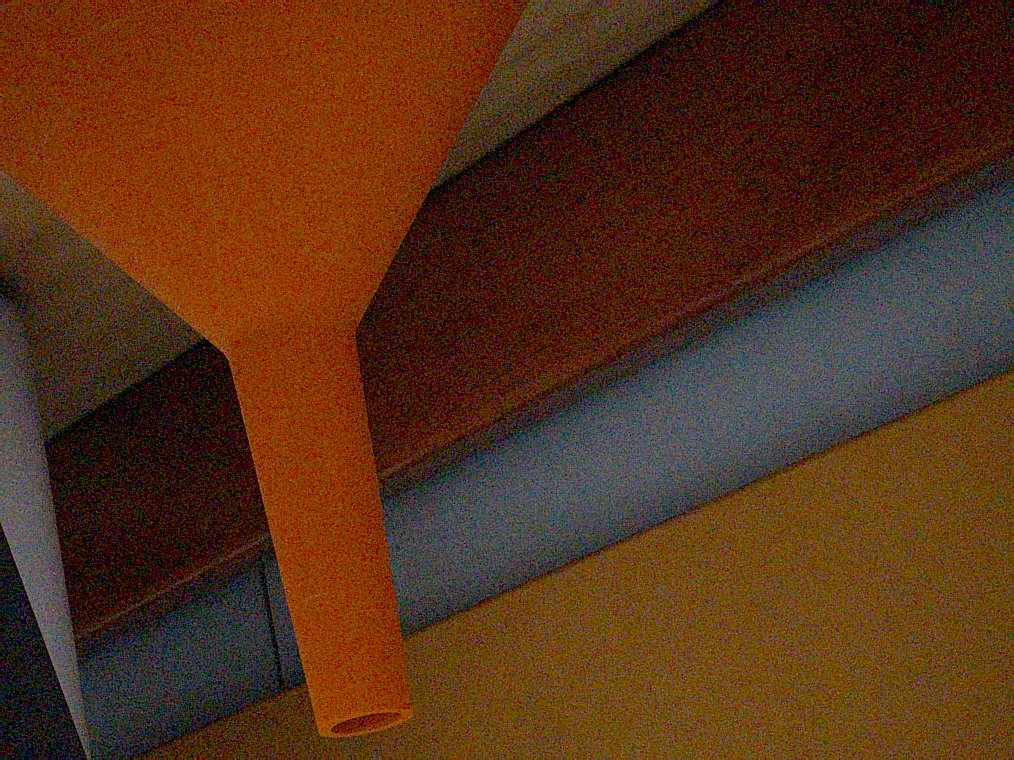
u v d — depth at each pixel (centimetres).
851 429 39.0
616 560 41.1
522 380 42.6
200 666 53.3
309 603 28.5
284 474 29.0
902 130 36.1
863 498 36.9
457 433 44.1
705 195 39.3
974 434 35.3
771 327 40.5
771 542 38.3
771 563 38.3
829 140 37.2
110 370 51.5
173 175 29.1
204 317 30.0
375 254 30.3
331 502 28.8
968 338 37.3
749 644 38.6
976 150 35.1
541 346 42.2
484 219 43.6
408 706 28.4
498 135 43.1
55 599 42.9
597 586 41.4
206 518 50.2
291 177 29.1
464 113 31.7
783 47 38.1
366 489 29.2
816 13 37.6
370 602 28.5
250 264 29.3
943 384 37.6
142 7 28.4
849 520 37.1
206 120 28.8
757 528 38.6
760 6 38.5
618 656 40.9
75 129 29.4
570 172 41.8
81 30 28.7
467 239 43.9
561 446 44.4
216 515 49.9
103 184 29.6
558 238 42.0
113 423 53.2
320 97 29.0
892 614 36.4
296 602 28.7
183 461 50.9
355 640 28.3
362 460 29.3
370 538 28.9
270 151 29.0
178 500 51.0
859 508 36.9
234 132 28.8
